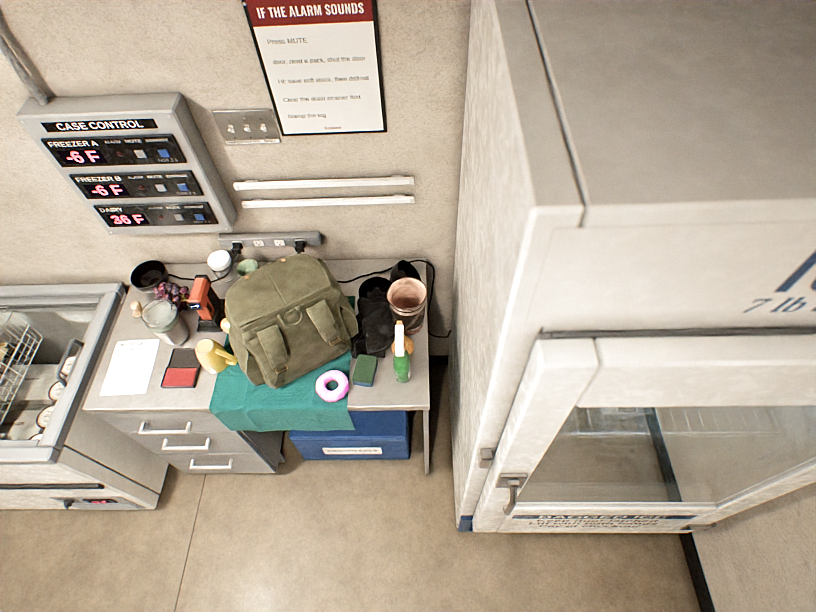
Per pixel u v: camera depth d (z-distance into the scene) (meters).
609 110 0.621
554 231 0.558
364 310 1.654
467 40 1.180
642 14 0.747
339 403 1.538
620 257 0.595
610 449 1.804
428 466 2.162
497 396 0.946
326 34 1.163
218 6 1.122
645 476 1.209
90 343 1.787
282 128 1.382
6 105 1.340
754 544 1.612
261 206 1.608
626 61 0.680
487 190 0.882
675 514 1.526
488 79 0.839
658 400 0.796
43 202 1.642
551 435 0.940
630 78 0.657
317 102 1.312
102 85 1.288
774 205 0.522
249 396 1.569
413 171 1.515
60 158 1.369
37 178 1.555
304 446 2.168
